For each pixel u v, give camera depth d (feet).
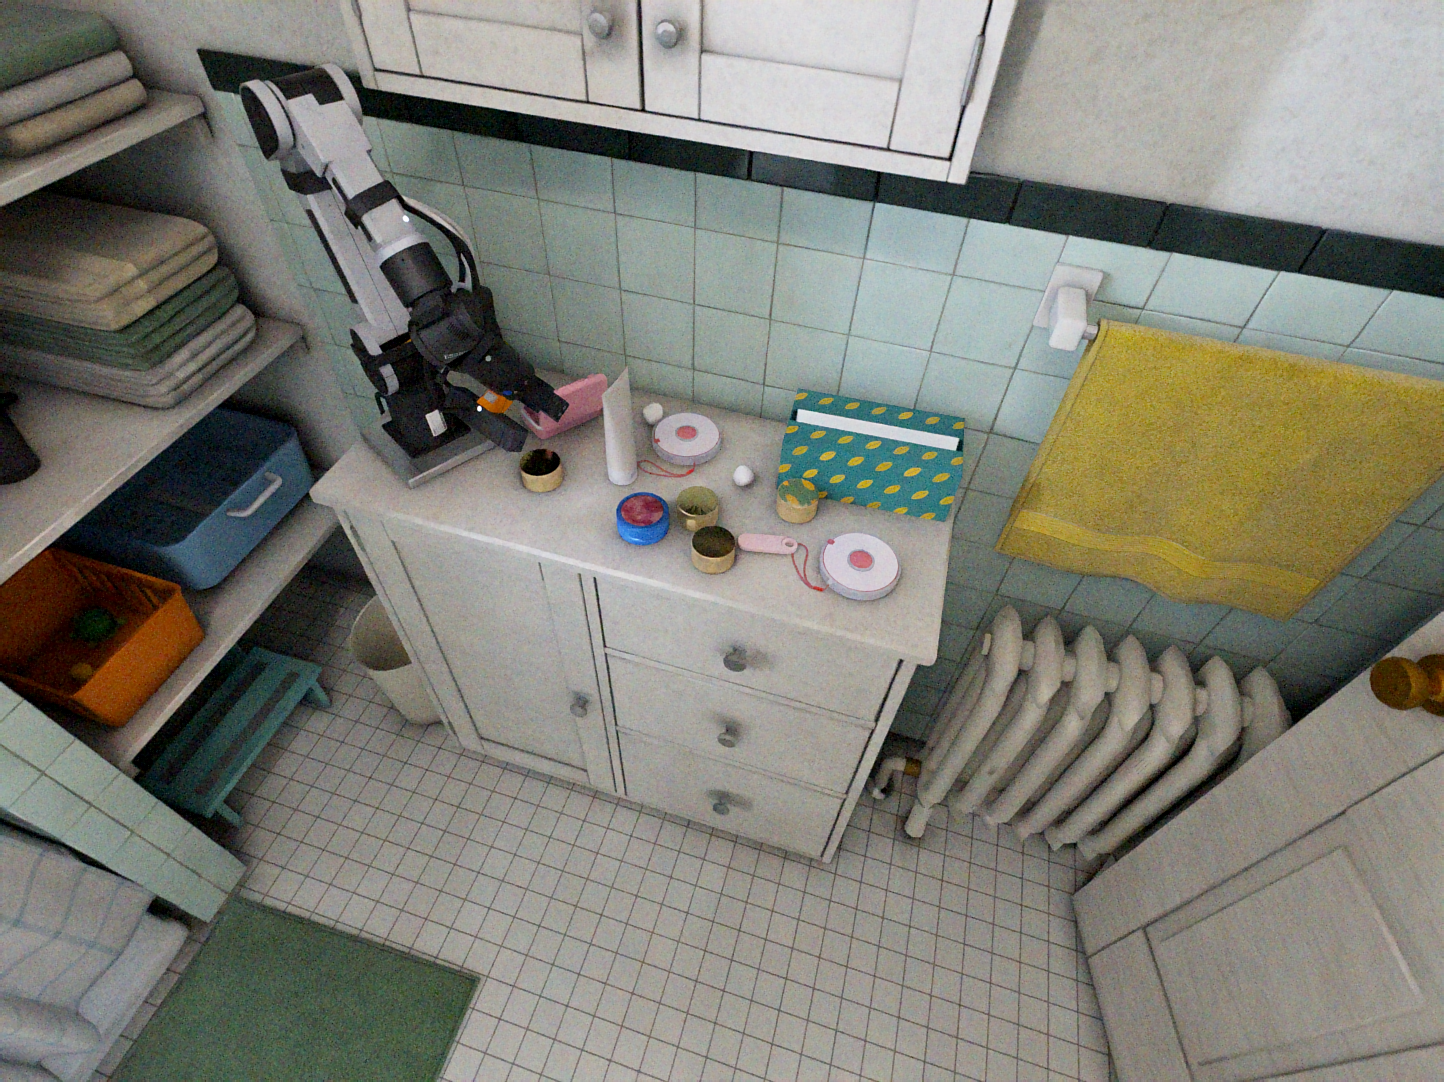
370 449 3.397
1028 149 2.589
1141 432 2.896
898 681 3.031
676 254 3.248
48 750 3.306
